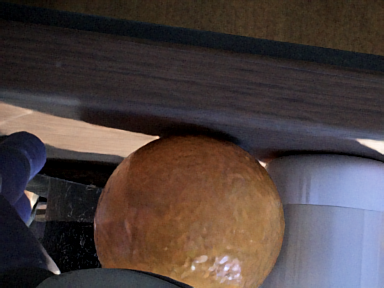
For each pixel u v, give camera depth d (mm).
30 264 90
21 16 206
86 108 195
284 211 232
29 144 161
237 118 198
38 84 189
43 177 414
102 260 198
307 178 229
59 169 340
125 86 193
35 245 98
